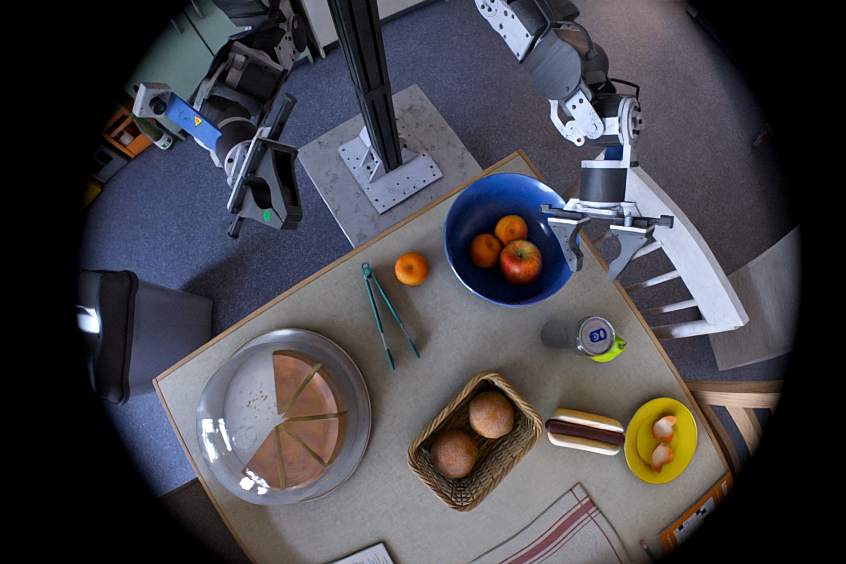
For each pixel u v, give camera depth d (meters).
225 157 0.305
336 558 0.503
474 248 0.564
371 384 0.566
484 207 0.603
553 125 1.519
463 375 0.573
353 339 0.581
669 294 1.366
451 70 1.569
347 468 0.527
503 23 0.370
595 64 0.351
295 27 0.440
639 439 0.550
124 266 1.334
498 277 0.597
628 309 0.603
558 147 1.495
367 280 0.581
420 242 0.620
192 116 0.308
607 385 0.574
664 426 0.553
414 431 0.552
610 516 0.525
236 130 0.313
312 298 0.594
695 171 1.495
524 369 0.577
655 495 0.533
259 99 0.393
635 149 0.362
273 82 0.394
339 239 1.381
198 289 1.323
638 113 0.350
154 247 1.356
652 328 0.686
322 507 0.521
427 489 0.533
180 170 1.434
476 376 0.508
